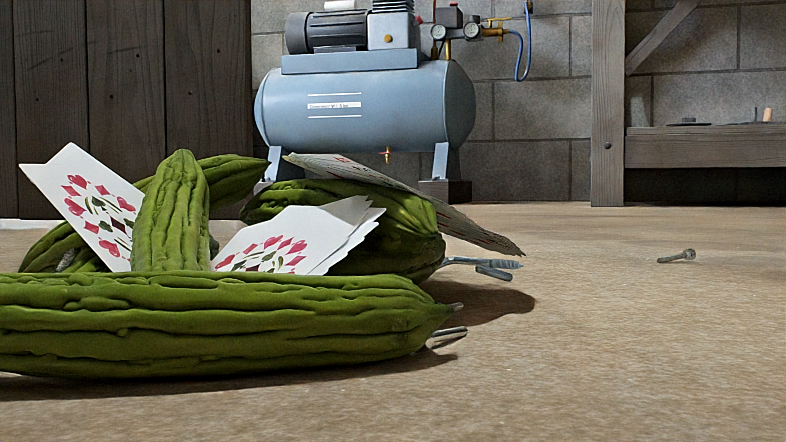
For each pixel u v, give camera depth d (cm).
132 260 35.1
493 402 23.8
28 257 49.4
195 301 25.6
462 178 263.2
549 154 255.1
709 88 241.0
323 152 250.0
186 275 26.5
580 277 54.4
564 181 254.2
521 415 22.5
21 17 115.6
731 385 25.6
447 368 28.2
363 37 240.9
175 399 24.3
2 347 24.5
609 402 23.7
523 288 49.0
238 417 22.4
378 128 235.0
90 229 37.3
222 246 82.8
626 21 246.6
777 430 21.0
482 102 260.1
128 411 23.1
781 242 83.7
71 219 36.8
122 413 22.9
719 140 189.3
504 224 121.8
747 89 238.1
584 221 129.4
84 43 113.0
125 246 38.3
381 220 35.3
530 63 240.2
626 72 240.8
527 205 216.3
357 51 238.0
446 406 23.4
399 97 230.8
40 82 115.3
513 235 97.0
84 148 113.8
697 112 242.2
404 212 34.8
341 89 236.3
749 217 139.8
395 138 236.2
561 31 252.1
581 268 60.0
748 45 237.4
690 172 243.7
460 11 237.1
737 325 36.1
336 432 21.0
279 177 246.9
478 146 261.2
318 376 27.1
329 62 240.3
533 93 255.5
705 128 190.1
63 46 113.9
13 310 24.5
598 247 78.8
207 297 25.8
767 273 56.1
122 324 24.8
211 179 45.4
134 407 23.5
